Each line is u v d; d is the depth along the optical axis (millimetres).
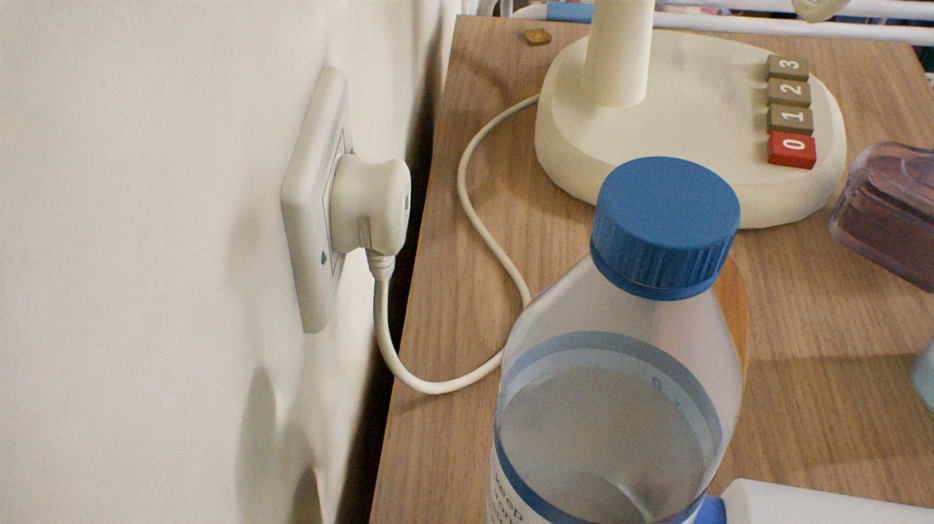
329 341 383
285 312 296
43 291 138
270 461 294
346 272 412
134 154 167
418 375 493
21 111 128
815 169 582
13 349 131
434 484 445
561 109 619
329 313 330
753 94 640
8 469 133
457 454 458
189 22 190
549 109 620
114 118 157
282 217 281
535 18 785
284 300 293
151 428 186
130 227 167
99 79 151
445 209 594
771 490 399
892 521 389
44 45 133
